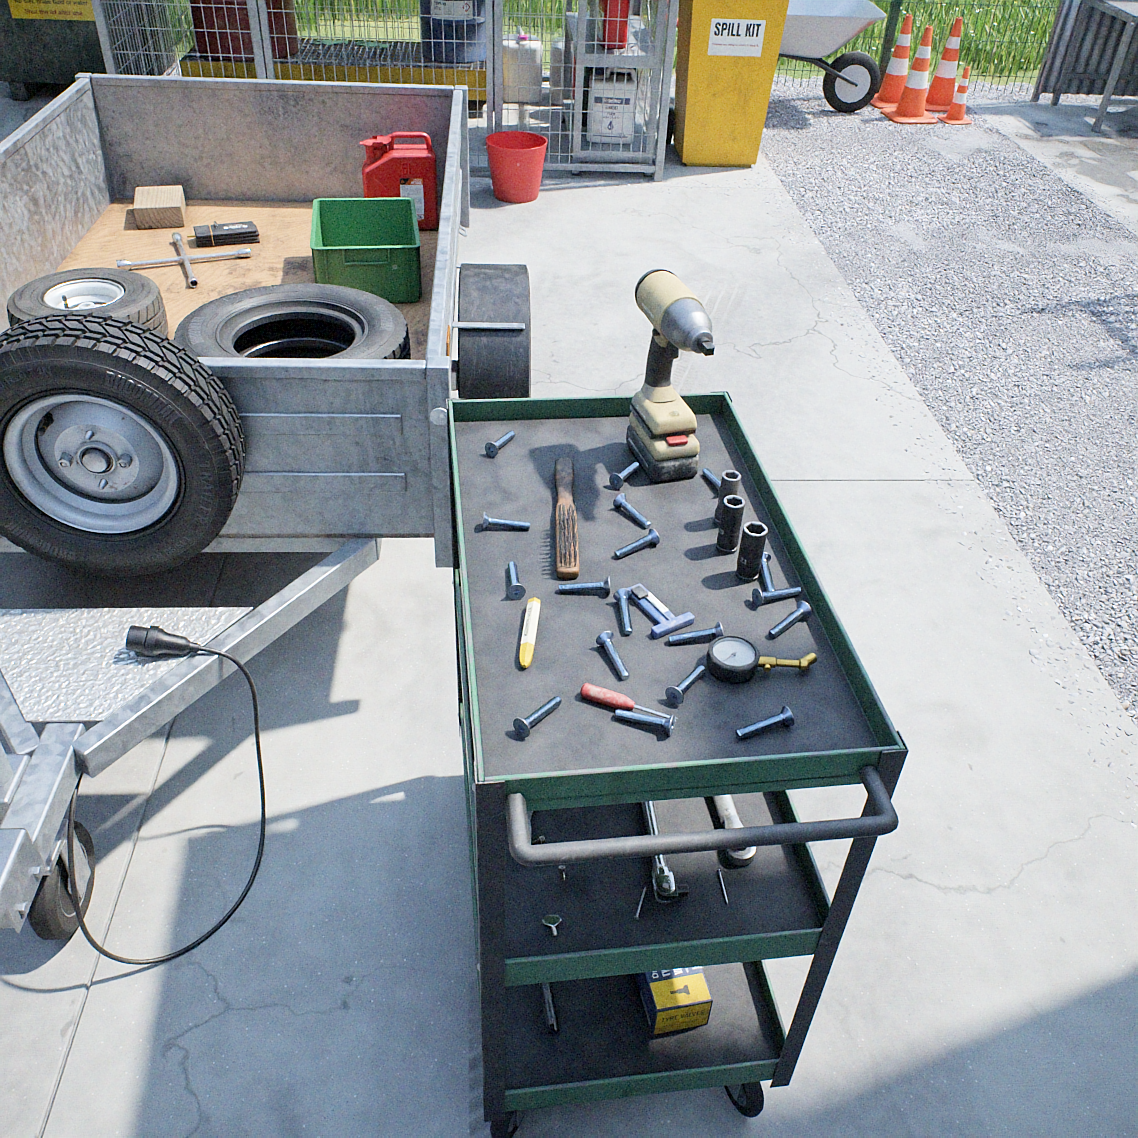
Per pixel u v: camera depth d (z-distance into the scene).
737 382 3.573
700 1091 1.682
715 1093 1.680
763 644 1.279
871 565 2.796
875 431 3.353
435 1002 1.781
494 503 1.490
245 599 2.579
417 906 1.925
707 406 1.711
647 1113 1.651
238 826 2.048
